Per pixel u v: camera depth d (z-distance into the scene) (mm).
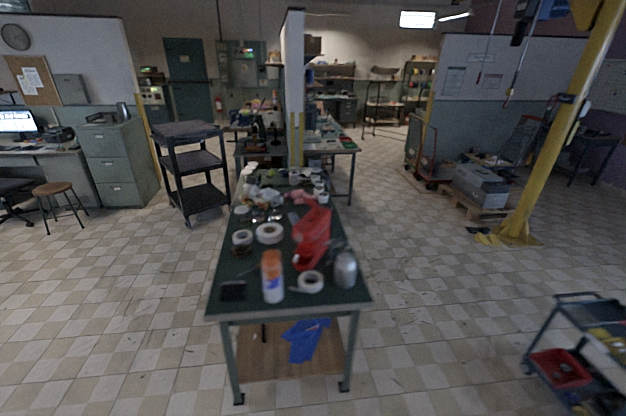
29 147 3106
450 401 1638
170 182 4268
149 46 6766
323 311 1259
